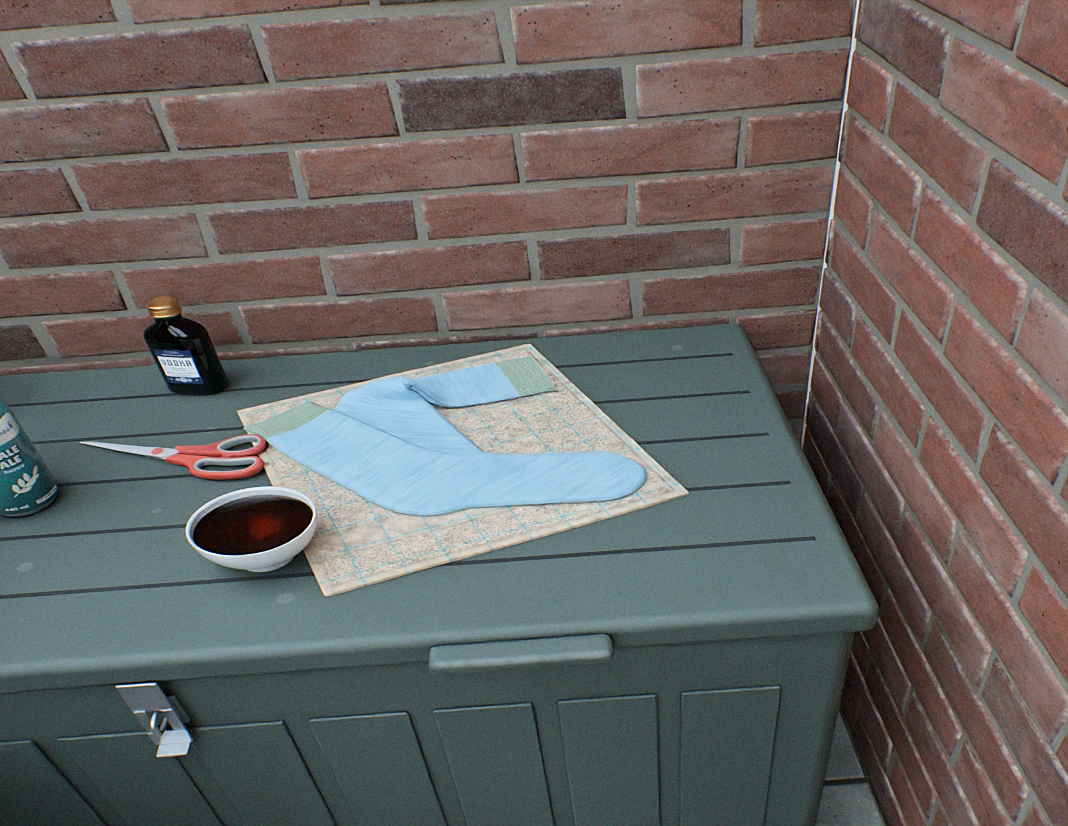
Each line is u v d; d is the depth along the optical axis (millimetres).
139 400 1195
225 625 874
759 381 1144
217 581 921
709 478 1001
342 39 1025
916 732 1114
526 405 1125
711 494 980
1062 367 709
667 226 1197
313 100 1067
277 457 1073
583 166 1133
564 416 1103
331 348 1298
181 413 1165
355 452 1055
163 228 1167
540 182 1149
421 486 992
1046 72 682
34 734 935
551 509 970
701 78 1069
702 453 1037
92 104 1061
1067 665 760
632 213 1182
